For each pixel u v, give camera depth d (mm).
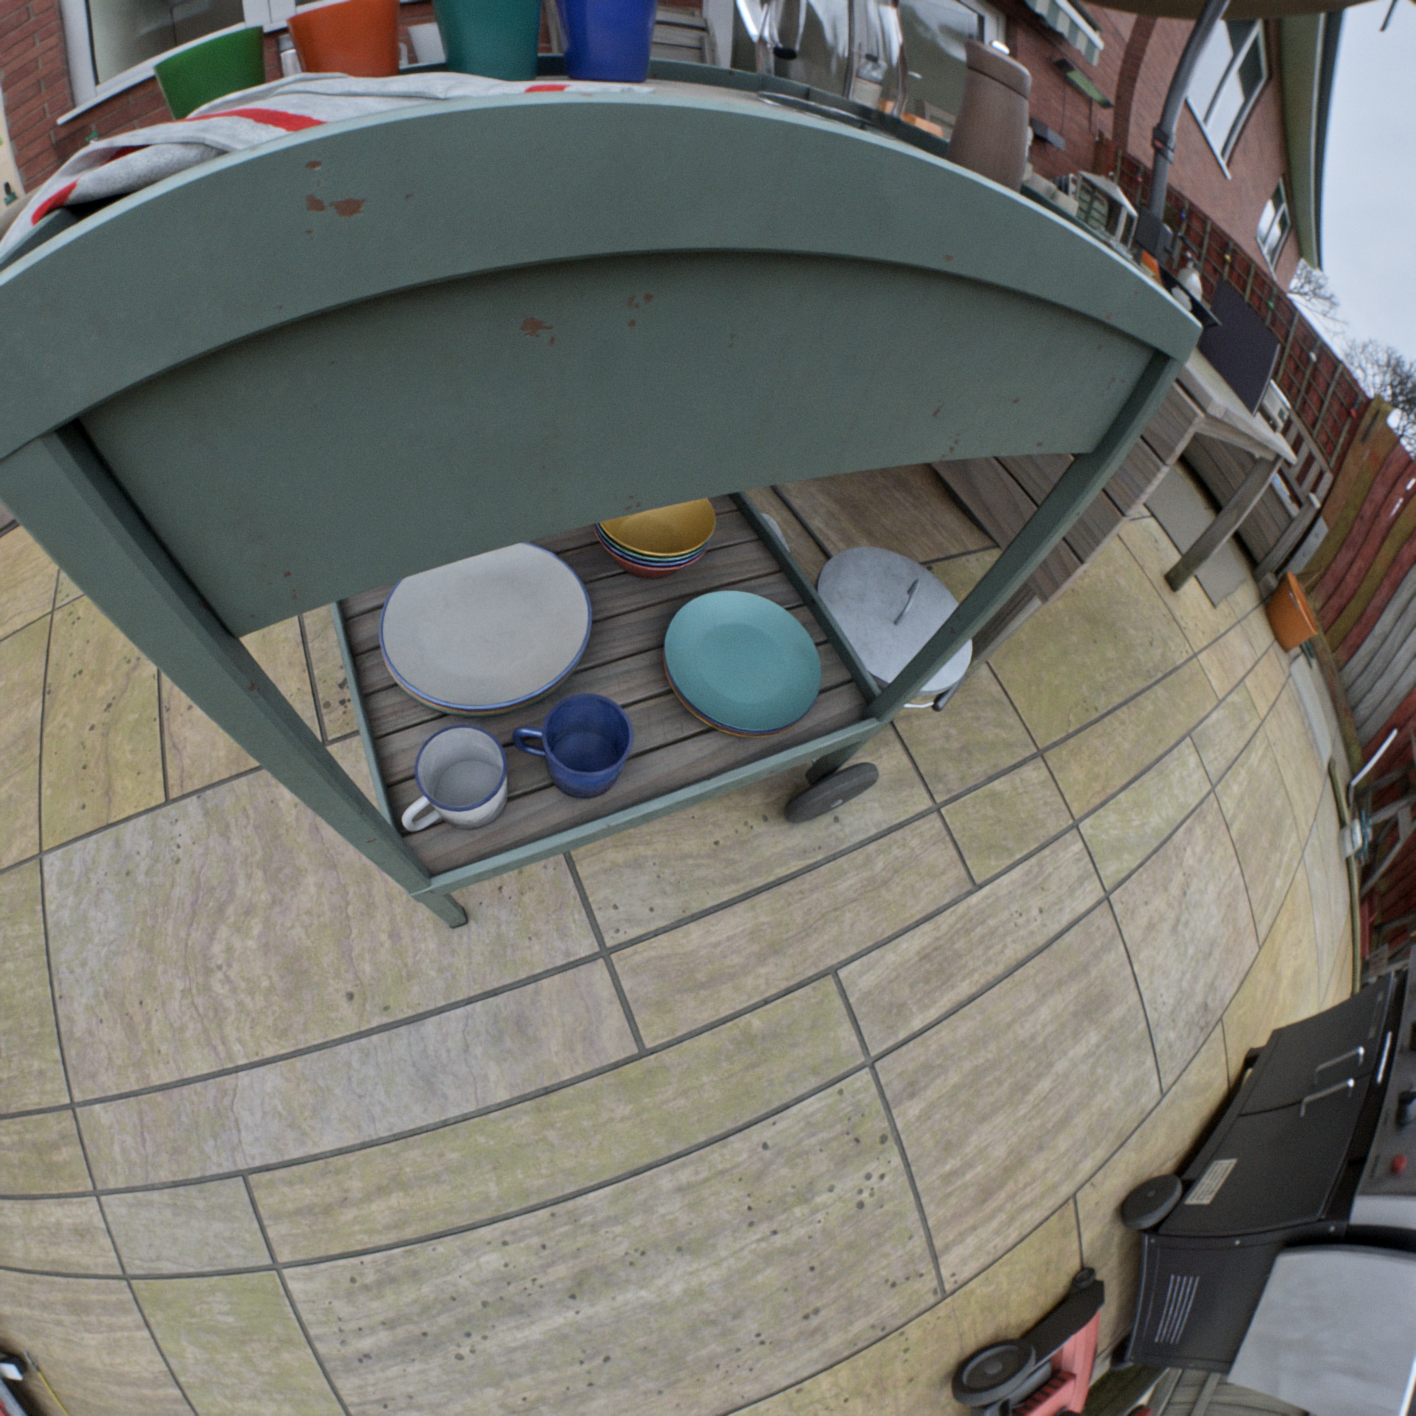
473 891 845
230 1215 675
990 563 1055
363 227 90
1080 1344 374
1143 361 173
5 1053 749
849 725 659
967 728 913
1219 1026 653
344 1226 675
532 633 690
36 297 69
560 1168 704
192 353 101
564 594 700
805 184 96
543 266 123
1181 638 995
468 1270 653
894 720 922
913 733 913
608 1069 755
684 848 858
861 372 181
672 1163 700
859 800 874
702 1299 624
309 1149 716
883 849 844
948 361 180
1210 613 1034
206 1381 556
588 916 832
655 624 714
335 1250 661
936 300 149
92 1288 603
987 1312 548
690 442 198
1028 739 902
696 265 131
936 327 162
